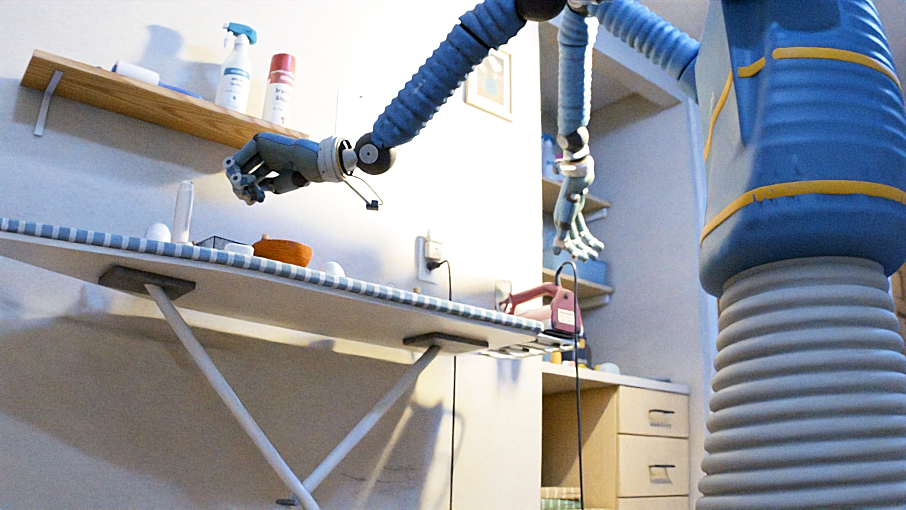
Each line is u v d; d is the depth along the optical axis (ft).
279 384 5.789
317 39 6.659
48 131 4.917
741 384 3.733
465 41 4.360
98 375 4.869
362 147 4.576
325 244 6.318
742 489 3.502
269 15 6.365
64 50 5.079
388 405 5.544
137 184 5.326
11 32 4.804
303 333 6.019
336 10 6.862
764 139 3.689
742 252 3.798
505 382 7.314
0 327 4.464
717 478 3.687
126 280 4.363
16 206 4.679
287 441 5.729
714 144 4.393
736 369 3.779
